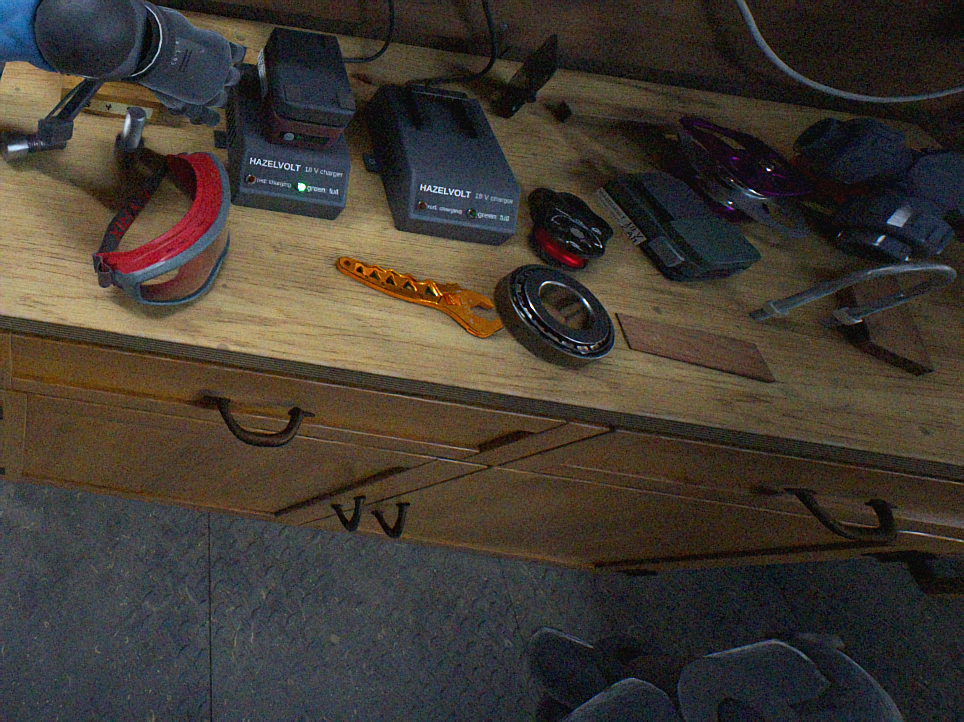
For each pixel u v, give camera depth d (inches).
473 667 41.11
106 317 19.10
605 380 19.39
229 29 30.16
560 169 25.78
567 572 45.51
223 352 18.97
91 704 37.94
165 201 22.46
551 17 28.03
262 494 36.54
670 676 4.08
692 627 43.95
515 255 22.42
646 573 39.02
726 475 22.97
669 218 22.48
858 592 46.60
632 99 29.65
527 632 42.75
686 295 21.98
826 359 20.76
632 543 34.37
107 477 38.42
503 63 30.58
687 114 29.28
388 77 28.85
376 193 23.79
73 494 45.66
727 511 25.88
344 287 20.74
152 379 22.56
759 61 28.48
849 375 20.43
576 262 21.78
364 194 23.69
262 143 22.25
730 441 19.51
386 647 41.36
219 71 19.81
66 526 44.22
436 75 29.34
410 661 40.99
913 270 18.28
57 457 35.56
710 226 22.24
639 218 23.21
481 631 42.51
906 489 20.94
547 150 26.51
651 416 18.78
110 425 28.44
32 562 42.56
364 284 20.90
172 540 44.31
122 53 14.99
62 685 38.39
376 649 41.24
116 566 42.90
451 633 42.26
